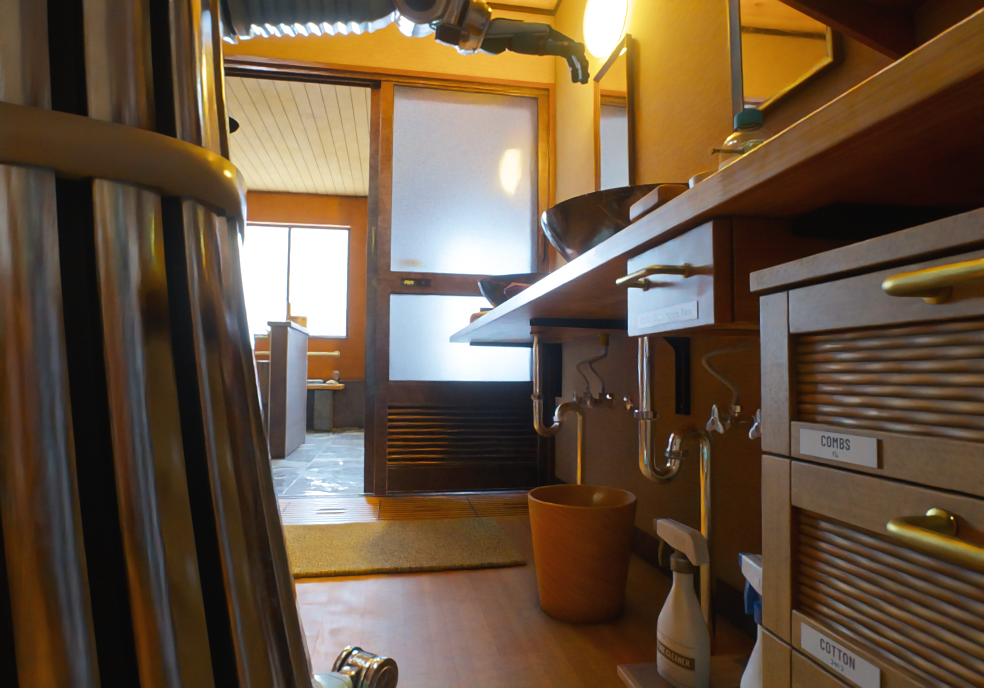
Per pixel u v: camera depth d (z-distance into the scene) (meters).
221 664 0.319
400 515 2.272
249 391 0.362
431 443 2.658
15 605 0.261
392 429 2.635
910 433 0.303
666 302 0.585
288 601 0.363
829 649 0.347
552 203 2.768
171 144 0.302
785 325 0.395
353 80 2.700
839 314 0.346
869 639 0.326
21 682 0.261
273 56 2.585
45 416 0.269
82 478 0.293
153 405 0.295
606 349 1.952
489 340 2.448
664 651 0.768
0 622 0.275
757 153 0.420
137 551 0.286
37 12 0.274
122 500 0.284
